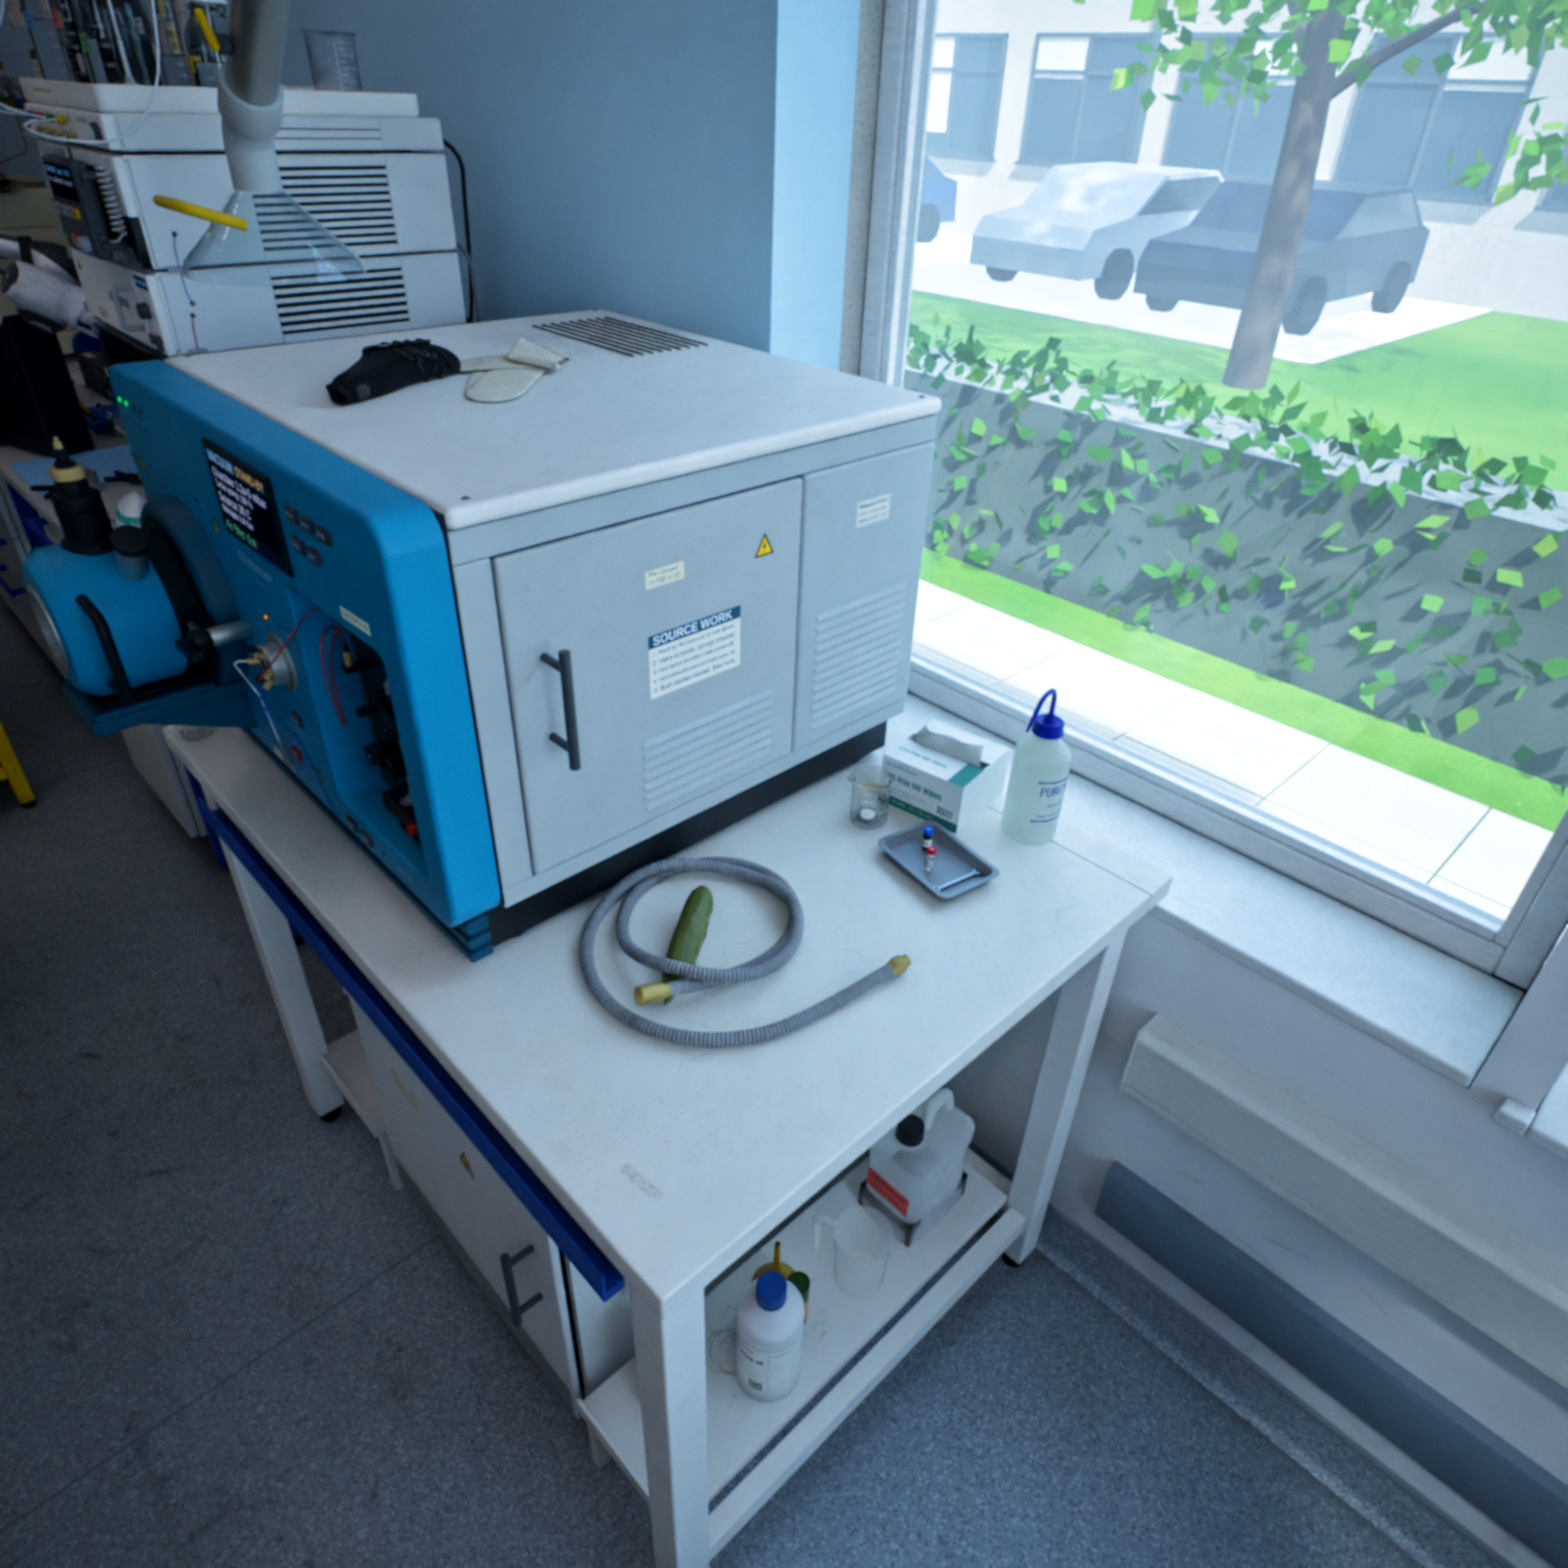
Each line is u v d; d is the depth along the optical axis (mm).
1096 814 1559
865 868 1321
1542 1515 1280
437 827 999
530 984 1131
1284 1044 1327
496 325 1520
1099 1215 1676
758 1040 1066
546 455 1005
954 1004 1129
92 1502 1464
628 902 1228
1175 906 1387
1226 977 1353
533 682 1010
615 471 974
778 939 1205
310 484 906
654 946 1188
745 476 1092
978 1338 1703
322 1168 1922
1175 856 1479
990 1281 1785
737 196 1465
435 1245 1803
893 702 1469
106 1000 2245
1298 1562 1456
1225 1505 1512
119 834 2728
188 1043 2155
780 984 1144
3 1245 1775
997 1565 1440
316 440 1023
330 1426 1557
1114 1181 1621
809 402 1212
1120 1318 1739
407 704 926
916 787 1398
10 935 2401
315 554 943
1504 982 1319
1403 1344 1365
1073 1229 1767
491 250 1951
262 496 989
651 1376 1010
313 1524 1451
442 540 874
